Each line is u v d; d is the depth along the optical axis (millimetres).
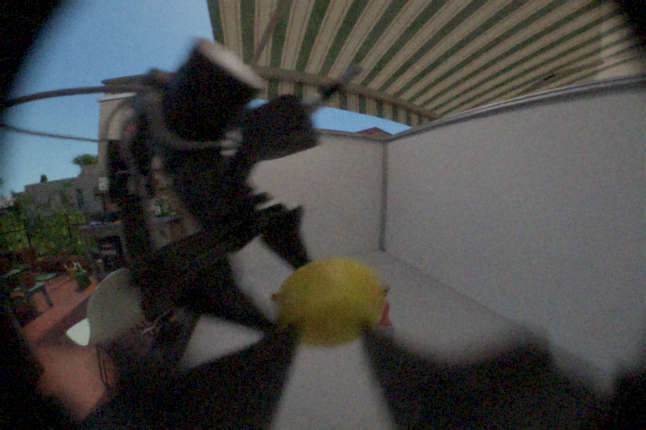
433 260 669
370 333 68
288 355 64
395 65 1094
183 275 52
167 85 81
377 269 781
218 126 103
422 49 906
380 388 51
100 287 399
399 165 836
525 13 426
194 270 55
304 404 222
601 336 135
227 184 106
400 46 902
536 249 314
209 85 76
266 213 172
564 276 242
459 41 776
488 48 767
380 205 975
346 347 364
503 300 389
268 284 639
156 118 76
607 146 146
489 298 433
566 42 458
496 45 721
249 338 369
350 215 911
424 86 1327
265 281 659
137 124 90
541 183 297
